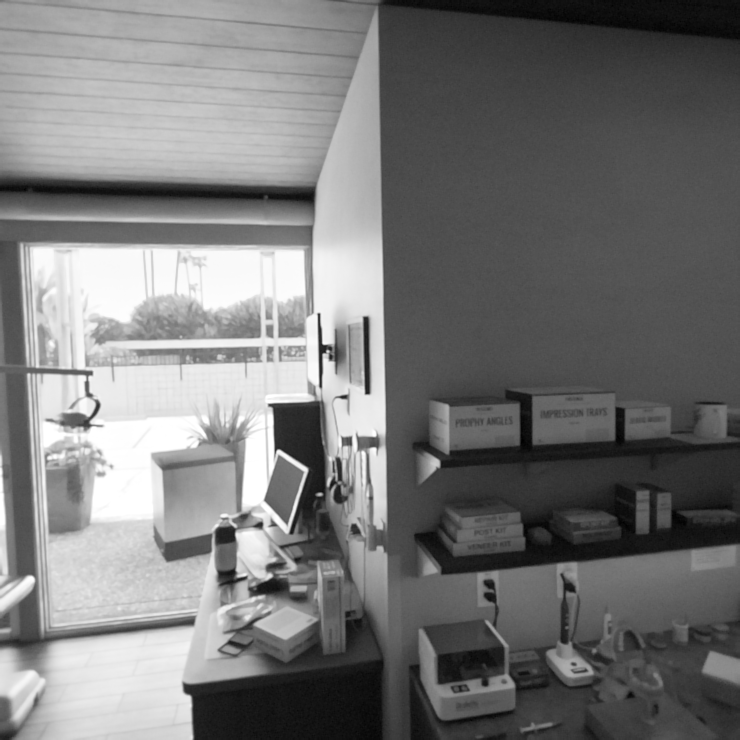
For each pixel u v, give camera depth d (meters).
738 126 1.719
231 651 1.721
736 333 1.757
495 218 1.581
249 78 1.883
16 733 2.573
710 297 1.732
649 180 1.669
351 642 1.764
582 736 1.302
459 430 1.384
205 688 1.569
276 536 2.705
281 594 2.109
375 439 1.668
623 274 1.669
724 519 1.585
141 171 2.868
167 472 4.533
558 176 1.612
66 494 5.272
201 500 4.687
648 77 1.651
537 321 1.623
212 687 1.573
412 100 1.517
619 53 1.629
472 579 1.626
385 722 1.672
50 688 2.911
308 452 3.203
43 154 2.586
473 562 1.366
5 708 2.561
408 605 1.592
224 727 1.611
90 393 2.748
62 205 3.102
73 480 5.258
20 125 2.243
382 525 1.603
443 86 1.531
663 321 1.704
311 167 2.857
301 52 1.721
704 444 1.464
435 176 1.541
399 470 1.565
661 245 1.689
